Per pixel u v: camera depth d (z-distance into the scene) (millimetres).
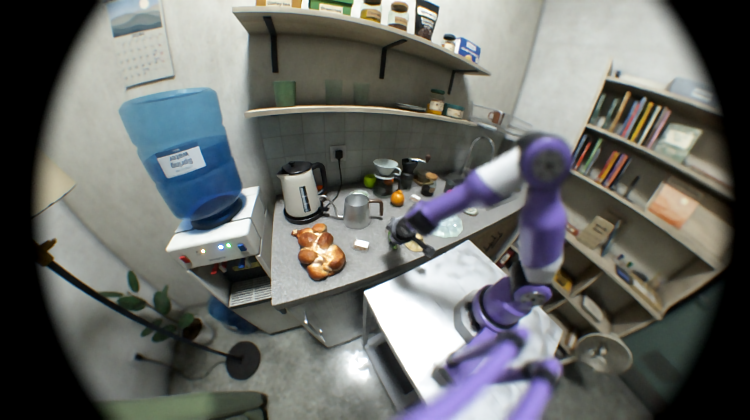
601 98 521
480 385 73
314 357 848
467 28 645
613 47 411
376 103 746
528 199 180
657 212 375
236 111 491
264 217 650
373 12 390
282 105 468
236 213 487
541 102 990
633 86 350
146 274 547
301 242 491
